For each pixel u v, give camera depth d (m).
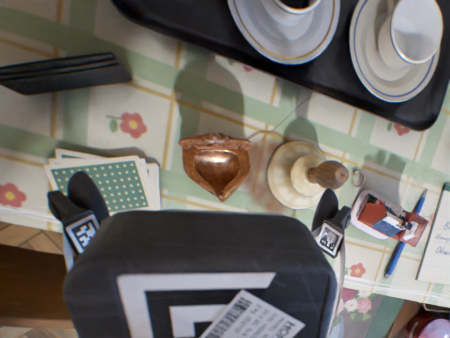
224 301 0.064
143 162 0.341
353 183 0.426
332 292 0.070
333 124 0.396
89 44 0.305
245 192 0.393
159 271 0.056
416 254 0.497
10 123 0.307
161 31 0.301
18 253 0.406
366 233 0.460
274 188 0.392
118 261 0.054
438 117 0.432
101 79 0.301
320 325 0.076
